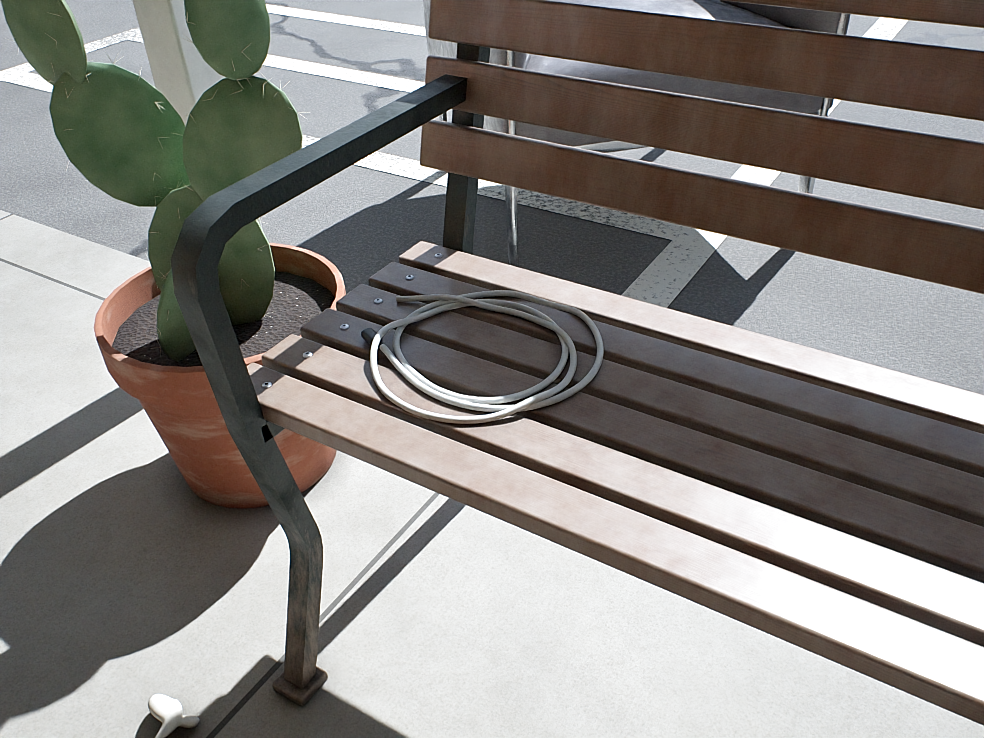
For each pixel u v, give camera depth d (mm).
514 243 1753
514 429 811
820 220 844
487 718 1049
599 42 905
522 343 923
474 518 1314
